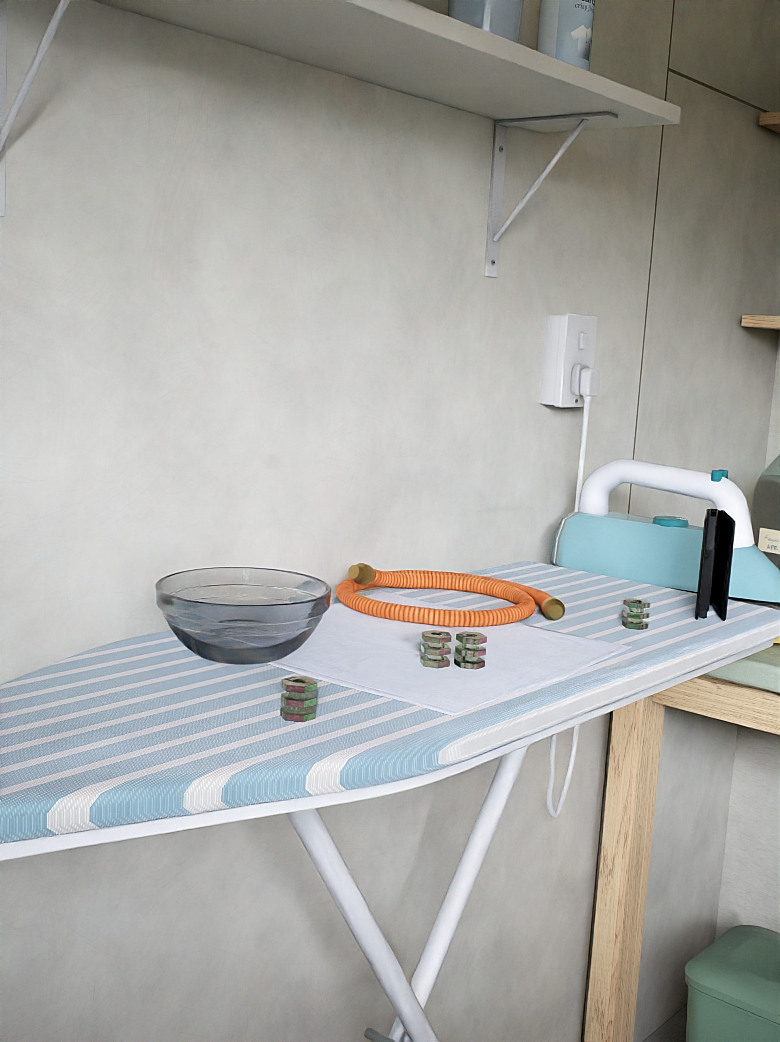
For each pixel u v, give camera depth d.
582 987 1.827
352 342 1.226
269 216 1.114
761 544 1.874
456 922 1.199
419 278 1.293
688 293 1.771
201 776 0.720
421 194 1.276
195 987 1.184
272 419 1.154
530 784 1.623
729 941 1.767
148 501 1.053
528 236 1.437
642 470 1.434
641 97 1.242
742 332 1.932
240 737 0.786
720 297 1.854
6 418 0.934
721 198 1.809
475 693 0.910
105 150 0.968
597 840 1.796
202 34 1.026
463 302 1.358
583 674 0.983
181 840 1.141
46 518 0.975
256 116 1.085
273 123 1.102
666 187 1.676
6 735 0.765
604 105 1.233
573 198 1.500
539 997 1.727
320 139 1.150
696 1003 1.689
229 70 1.054
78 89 0.941
